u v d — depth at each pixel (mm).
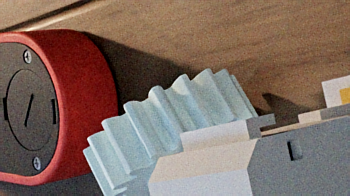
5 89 221
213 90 159
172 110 154
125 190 164
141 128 153
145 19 204
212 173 90
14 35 214
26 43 210
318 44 164
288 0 169
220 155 91
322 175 95
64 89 201
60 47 209
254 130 92
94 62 212
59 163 206
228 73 166
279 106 174
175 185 95
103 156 160
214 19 185
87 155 167
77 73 206
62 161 206
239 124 92
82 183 233
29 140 215
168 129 154
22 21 247
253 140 88
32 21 248
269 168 89
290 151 118
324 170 96
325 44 163
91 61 212
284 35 170
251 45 178
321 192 95
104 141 162
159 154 152
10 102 220
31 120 213
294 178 91
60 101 202
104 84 211
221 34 184
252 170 86
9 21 252
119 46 213
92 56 213
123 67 212
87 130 207
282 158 91
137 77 209
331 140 98
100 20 217
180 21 194
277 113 174
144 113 157
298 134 94
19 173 220
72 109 202
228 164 89
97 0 220
